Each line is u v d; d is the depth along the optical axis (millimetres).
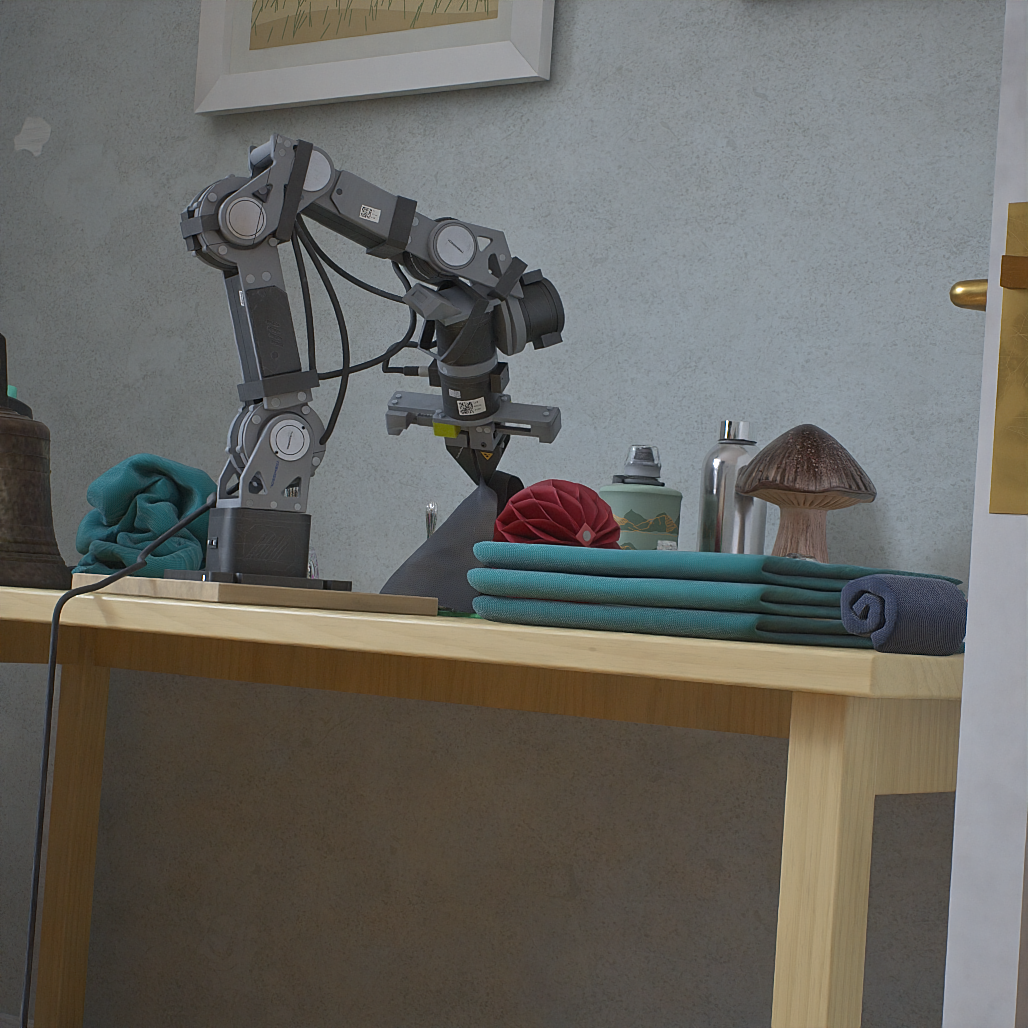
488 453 2202
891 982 2306
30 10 3233
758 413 2449
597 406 2580
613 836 2525
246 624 1814
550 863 2575
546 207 2645
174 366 3004
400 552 2743
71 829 2893
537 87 2665
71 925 2896
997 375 1292
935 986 2276
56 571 2178
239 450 2034
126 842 2996
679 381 2514
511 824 2612
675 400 2516
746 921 2414
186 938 2916
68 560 3104
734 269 2481
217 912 2886
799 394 2420
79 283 3130
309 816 2803
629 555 1739
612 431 2565
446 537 2222
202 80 2962
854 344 2384
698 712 2347
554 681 2462
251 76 2907
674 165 2539
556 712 2457
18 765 3136
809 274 2423
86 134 3142
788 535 2208
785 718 2284
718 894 2437
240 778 2878
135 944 2972
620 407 2560
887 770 1595
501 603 1815
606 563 1751
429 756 2693
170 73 3048
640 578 1736
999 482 1286
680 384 2513
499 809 2624
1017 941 1260
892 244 2365
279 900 2823
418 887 2689
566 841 2564
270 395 2027
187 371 2989
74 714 2904
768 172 2463
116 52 3116
